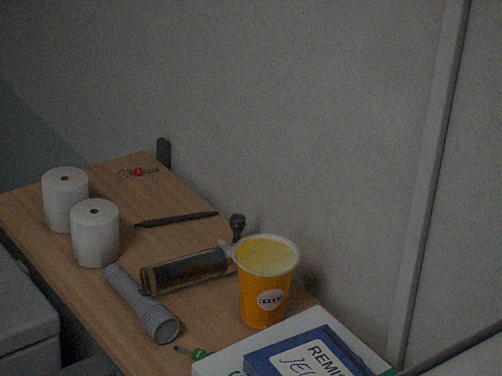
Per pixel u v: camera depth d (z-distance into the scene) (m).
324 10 1.265
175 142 1.707
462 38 1.077
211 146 1.608
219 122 1.565
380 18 1.182
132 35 1.721
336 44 1.265
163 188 1.667
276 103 1.417
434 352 1.286
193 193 1.660
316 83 1.325
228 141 1.559
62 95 2.060
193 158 1.671
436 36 1.114
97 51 1.857
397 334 1.318
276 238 1.383
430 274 1.246
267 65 1.407
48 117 2.162
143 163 1.729
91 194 1.640
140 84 1.752
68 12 1.913
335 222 1.384
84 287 1.440
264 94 1.436
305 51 1.324
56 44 2.007
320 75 1.312
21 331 2.125
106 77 1.858
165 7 1.598
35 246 1.515
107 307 1.406
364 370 1.219
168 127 1.712
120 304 1.413
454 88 1.115
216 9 1.474
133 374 1.299
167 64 1.649
